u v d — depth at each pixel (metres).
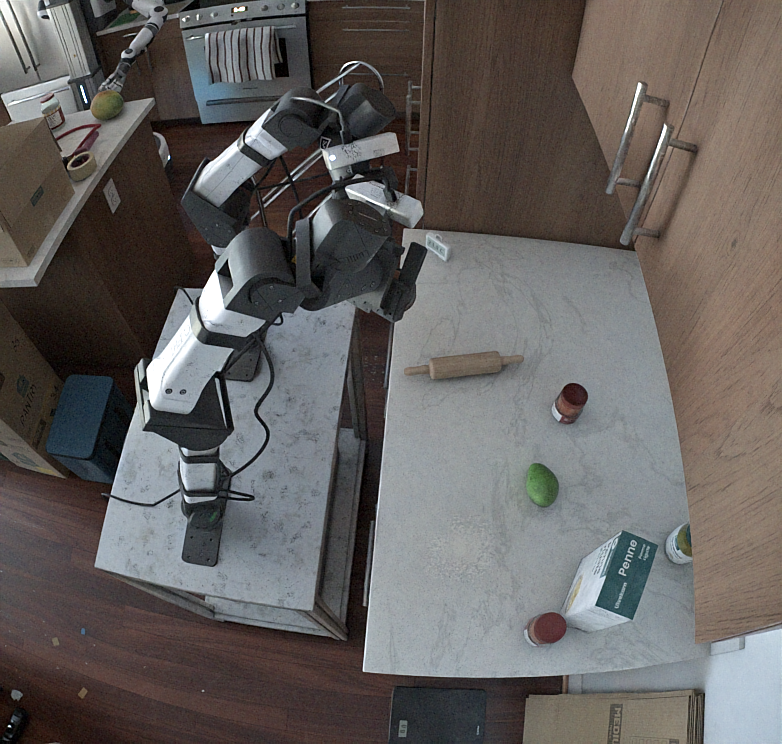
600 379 1.064
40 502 1.809
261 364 1.159
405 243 1.258
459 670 0.775
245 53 2.552
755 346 0.358
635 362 1.087
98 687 1.443
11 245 1.170
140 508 0.979
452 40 0.856
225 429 0.664
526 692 1.506
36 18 2.082
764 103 0.307
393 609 0.831
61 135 1.616
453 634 0.808
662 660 0.760
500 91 0.944
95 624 1.574
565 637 0.798
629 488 0.938
